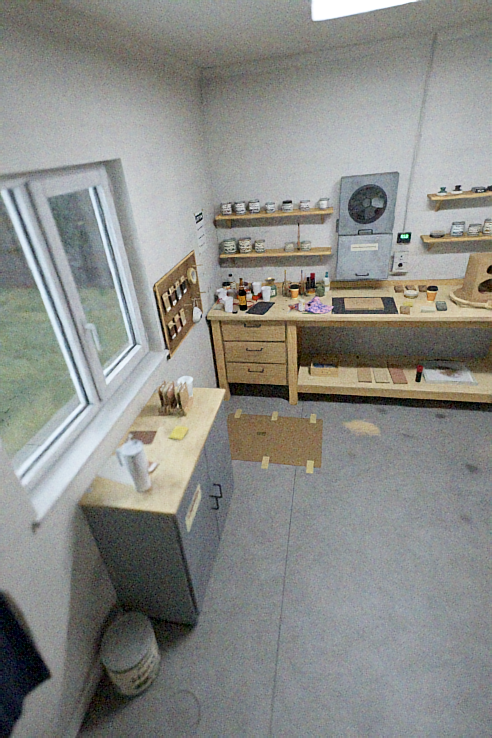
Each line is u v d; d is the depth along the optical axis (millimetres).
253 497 2686
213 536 2172
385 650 1896
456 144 2854
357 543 2346
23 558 1387
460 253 3200
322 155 3040
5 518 1300
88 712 1805
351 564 2242
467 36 2584
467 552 2265
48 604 1526
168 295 2341
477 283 2853
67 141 1533
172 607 1955
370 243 3084
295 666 1866
